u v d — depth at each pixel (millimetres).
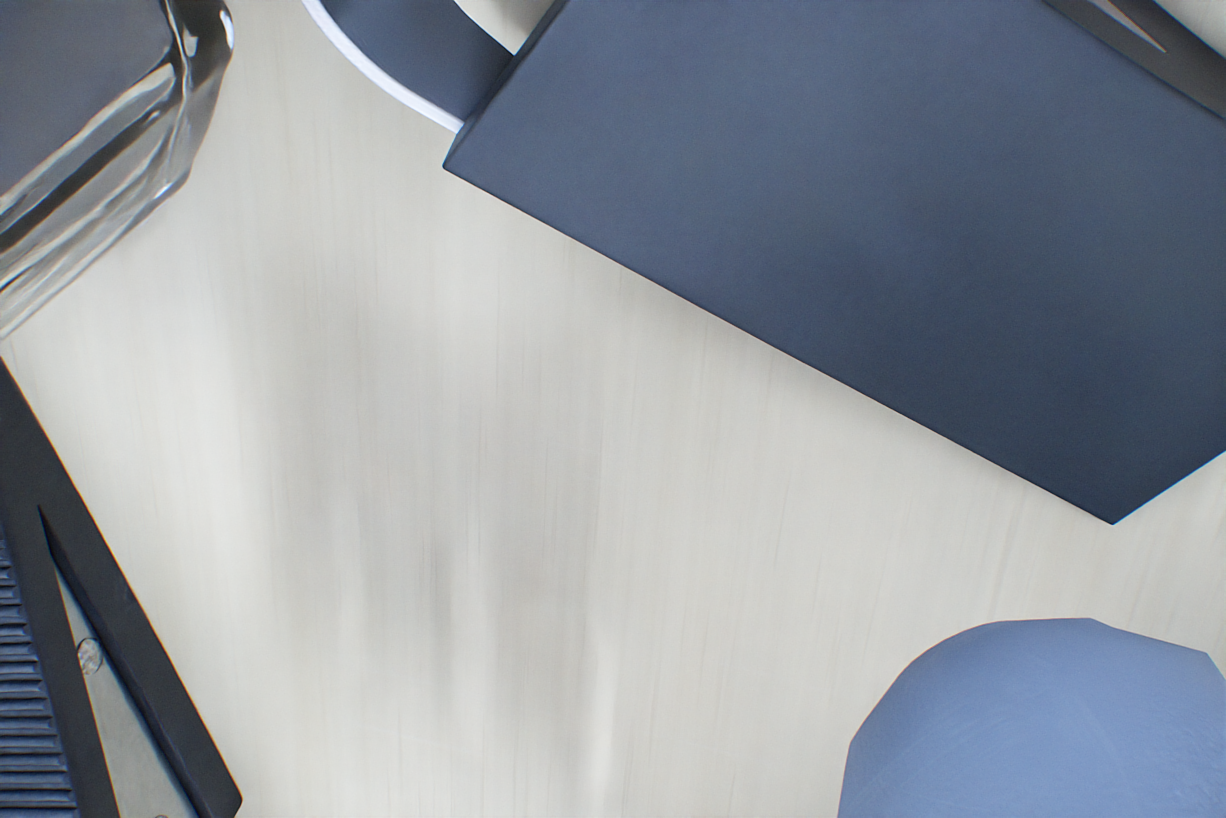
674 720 246
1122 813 80
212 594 259
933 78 154
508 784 266
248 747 279
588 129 159
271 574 252
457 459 228
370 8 166
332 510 241
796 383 204
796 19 150
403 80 165
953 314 175
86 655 254
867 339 178
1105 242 167
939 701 88
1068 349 179
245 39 198
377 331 218
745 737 244
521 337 212
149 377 235
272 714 272
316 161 205
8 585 241
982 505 207
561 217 167
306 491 240
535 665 248
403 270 211
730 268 171
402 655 255
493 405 220
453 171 163
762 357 203
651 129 159
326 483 238
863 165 161
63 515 250
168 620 265
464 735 262
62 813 250
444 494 232
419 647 253
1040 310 174
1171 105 155
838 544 217
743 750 245
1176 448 190
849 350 179
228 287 221
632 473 220
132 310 229
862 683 231
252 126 205
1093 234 167
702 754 248
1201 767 82
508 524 232
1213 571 203
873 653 227
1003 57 152
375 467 233
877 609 222
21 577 241
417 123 198
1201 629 209
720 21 150
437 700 259
